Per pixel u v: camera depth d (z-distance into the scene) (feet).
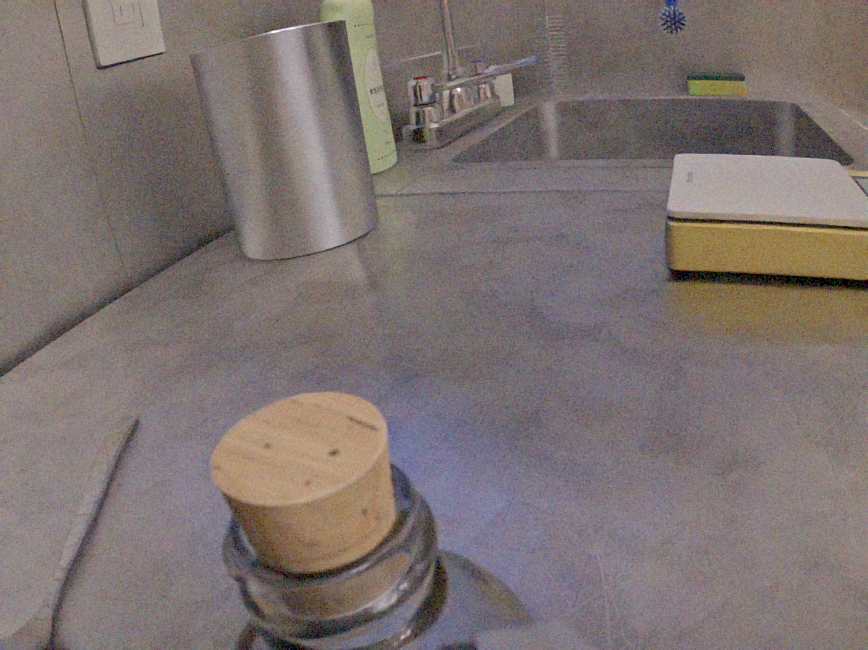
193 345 1.022
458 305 1.005
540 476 0.615
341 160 1.312
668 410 0.674
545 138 3.091
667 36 2.898
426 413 0.746
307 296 1.137
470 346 0.878
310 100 1.220
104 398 0.896
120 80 1.304
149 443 0.766
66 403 0.898
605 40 3.043
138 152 1.390
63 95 1.160
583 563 0.503
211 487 0.669
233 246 1.517
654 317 0.871
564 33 3.110
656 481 0.576
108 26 1.217
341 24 1.249
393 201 1.649
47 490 0.690
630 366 0.768
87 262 1.281
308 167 1.270
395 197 1.684
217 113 1.226
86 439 0.793
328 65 1.225
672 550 0.495
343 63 1.268
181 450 0.743
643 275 1.004
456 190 1.660
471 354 0.858
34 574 0.551
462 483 0.624
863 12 2.387
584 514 0.556
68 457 0.755
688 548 0.492
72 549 0.567
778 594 0.422
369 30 1.848
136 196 1.401
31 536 0.609
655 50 2.962
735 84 2.687
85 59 1.197
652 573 0.477
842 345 0.717
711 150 2.824
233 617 0.495
